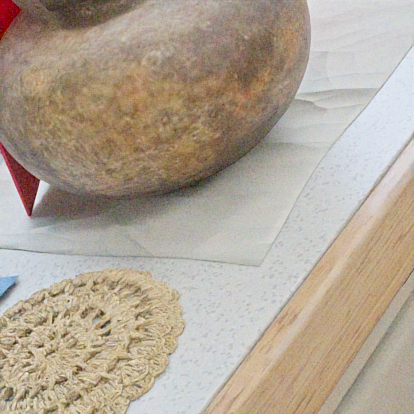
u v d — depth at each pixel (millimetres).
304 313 391
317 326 395
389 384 539
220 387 373
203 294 432
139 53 443
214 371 382
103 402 385
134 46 444
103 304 447
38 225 562
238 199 492
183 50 443
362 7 652
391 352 544
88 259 503
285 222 456
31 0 465
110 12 459
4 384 423
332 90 558
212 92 447
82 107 449
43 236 546
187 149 459
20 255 540
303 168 492
